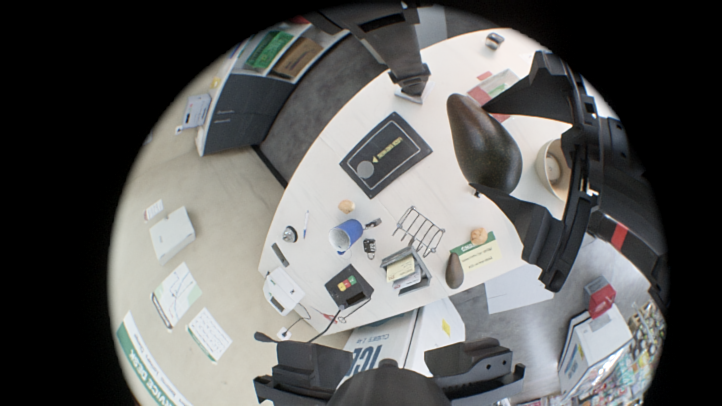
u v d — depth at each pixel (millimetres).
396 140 306
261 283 942
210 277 626
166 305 289
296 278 806
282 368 77
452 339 1169
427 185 373
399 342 865
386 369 59
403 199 417
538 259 61
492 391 62
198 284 539
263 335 395
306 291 848
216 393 398
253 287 883
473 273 486
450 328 1213
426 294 600
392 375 53
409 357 759
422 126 273
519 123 171
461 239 435
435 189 373
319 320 1013
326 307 876
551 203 259
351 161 368
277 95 534
